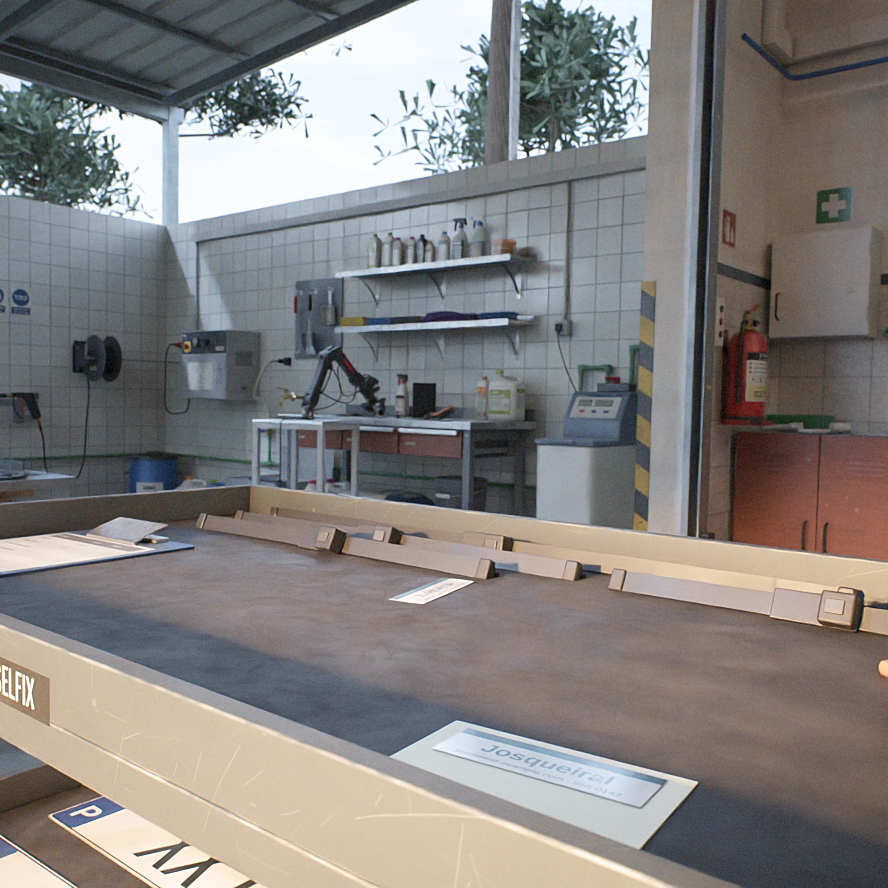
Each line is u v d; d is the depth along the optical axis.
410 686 0.447
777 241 3.966
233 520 0.936
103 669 0.358
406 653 0.505
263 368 6.163
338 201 5.982
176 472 6.936
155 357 7.246
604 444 4.216
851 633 0.571
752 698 0.439
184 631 0.542
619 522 4.378
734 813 0.315
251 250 6.582
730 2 3.591
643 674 0.475
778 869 0.277
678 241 3.444
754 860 0.282
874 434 3.649
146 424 7.214
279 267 6.387
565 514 4.245
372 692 0.436
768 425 3.640
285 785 0.288
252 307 6.594
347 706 0.416
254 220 6.550
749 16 3.751
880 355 3.869
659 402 3.514
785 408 4.135
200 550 0.827
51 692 0.387
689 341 3.422
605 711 0.416
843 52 3.921
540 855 0.225
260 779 0.296
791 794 0.331
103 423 6.922
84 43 6.479
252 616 0.582
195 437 7.097
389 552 0.788
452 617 0.591
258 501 1.090
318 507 1.021
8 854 0.798
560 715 0.410
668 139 3.458
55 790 0.923
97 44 6.516
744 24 3.714
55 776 0.922
